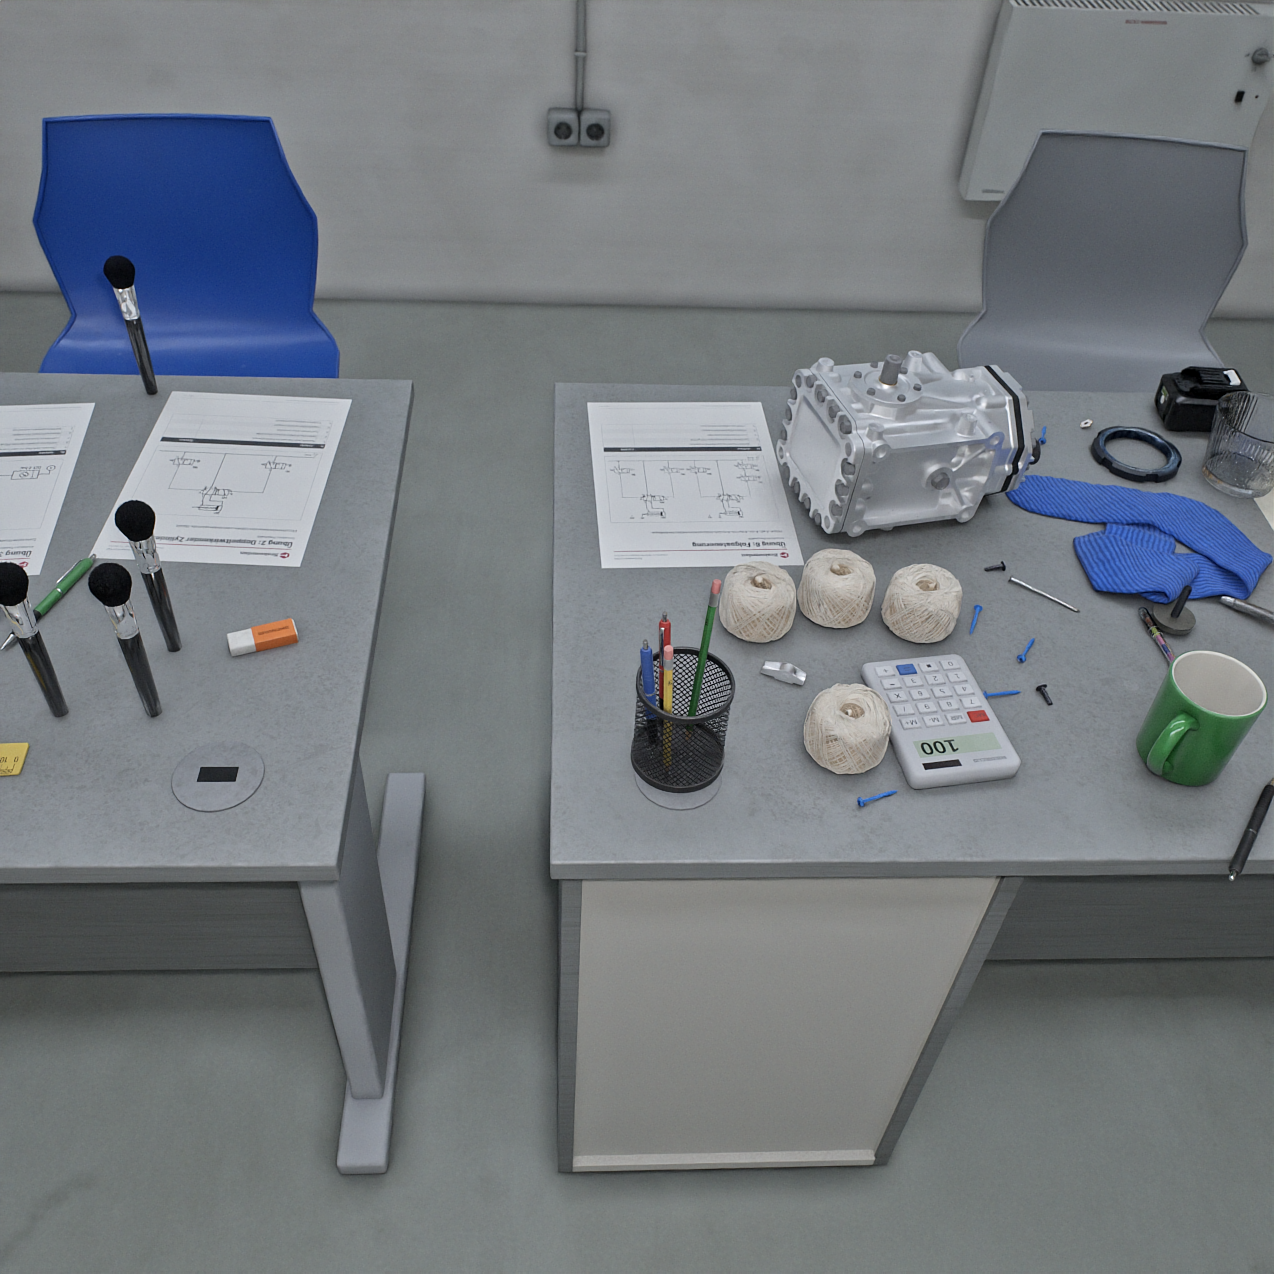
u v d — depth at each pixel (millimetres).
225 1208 1467
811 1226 1484
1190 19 2534
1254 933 1374
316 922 1240
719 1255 1455
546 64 2638
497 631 2197
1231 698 1062
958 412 1237
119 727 1056
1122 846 1016
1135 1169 1553
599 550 1255
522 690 2096
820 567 1171
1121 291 2082
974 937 1149
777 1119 1434
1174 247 2026
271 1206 1471
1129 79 2615
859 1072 1356
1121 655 1180
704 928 1133
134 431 1363
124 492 1285
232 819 992
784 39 2622
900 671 1128
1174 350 2090
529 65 2638
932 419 1221
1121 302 2090
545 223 2893
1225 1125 1601
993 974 1745
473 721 2041
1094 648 1185
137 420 1379
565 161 2790
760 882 1083
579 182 2826
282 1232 1451
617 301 3046
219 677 1103
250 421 1387
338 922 1242
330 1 2532
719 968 1185
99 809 993
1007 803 1043
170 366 1958
